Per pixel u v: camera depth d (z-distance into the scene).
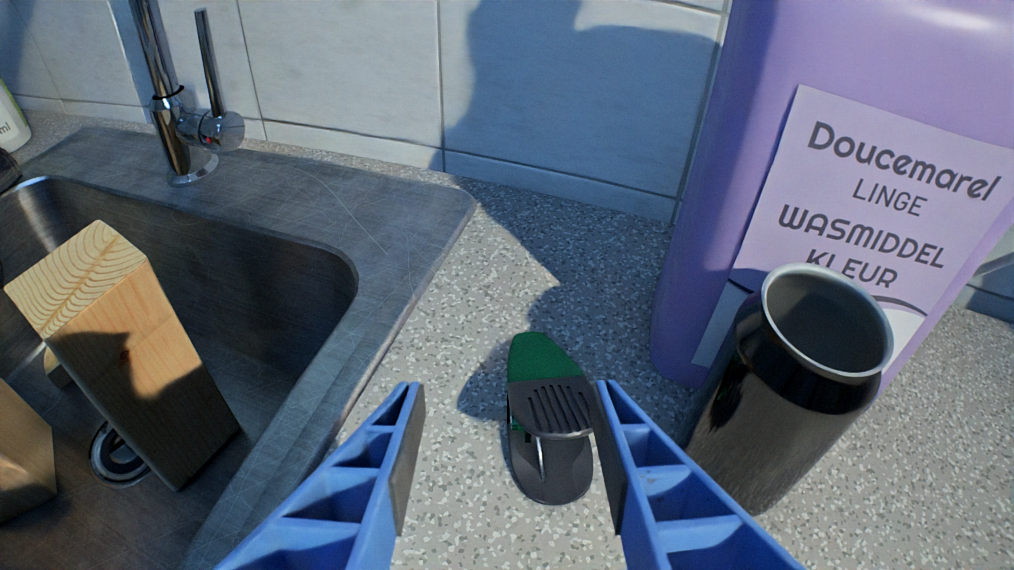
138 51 0.487
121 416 0.327
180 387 0.373
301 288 0.413
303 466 0.252
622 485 0.080
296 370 0.496
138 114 0.557
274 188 0.425
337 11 0.395
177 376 0.366
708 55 0.329
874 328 0.184
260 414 0.467
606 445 0.094
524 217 0.405
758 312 0.186
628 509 0.079
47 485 0.374
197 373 0.385
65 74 0.551
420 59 0.405
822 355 0.222
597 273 0.363
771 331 0.176
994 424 0.270
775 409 0.177
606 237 0.391
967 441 0.262
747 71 0.180
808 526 0.233
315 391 0.286
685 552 0.069
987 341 0.322
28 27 0.514
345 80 0.440
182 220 0.415
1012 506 0.231
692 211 0.244
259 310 0.455
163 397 0.359
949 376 0.299
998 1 0.130
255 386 0.489
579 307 0.340
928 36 0.138
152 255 0.468
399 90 0.431
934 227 0.181
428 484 0.253
